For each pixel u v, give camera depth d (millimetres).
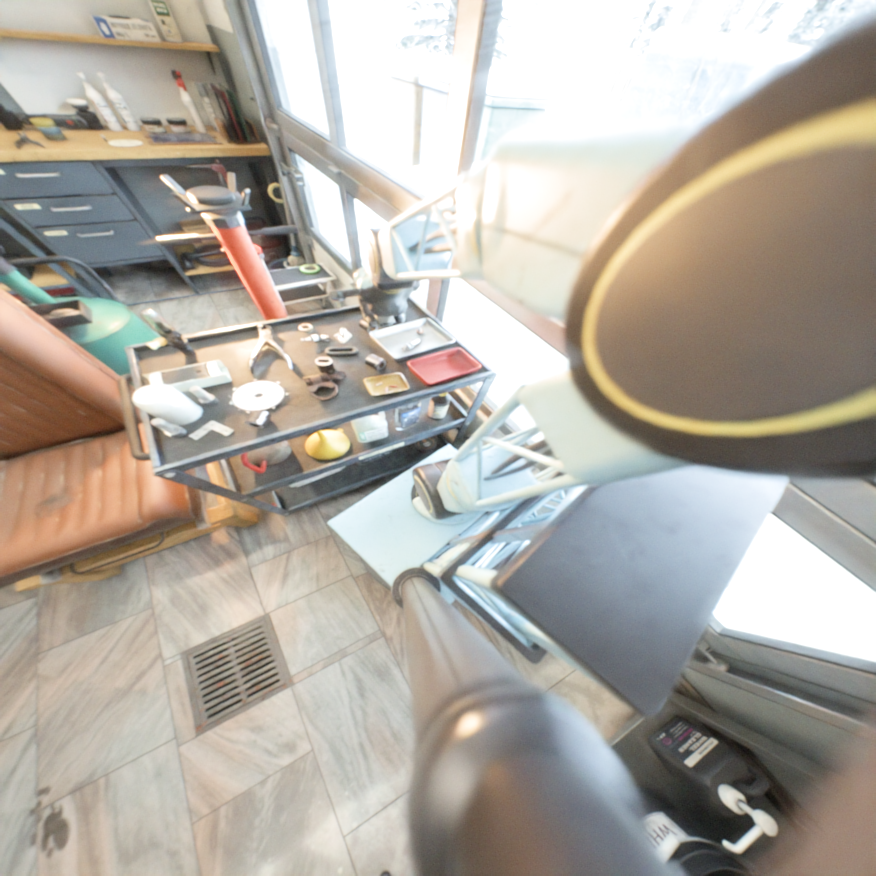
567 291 125
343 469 1300
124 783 852
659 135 84
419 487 520
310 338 799
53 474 905
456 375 746
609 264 91
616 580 192
